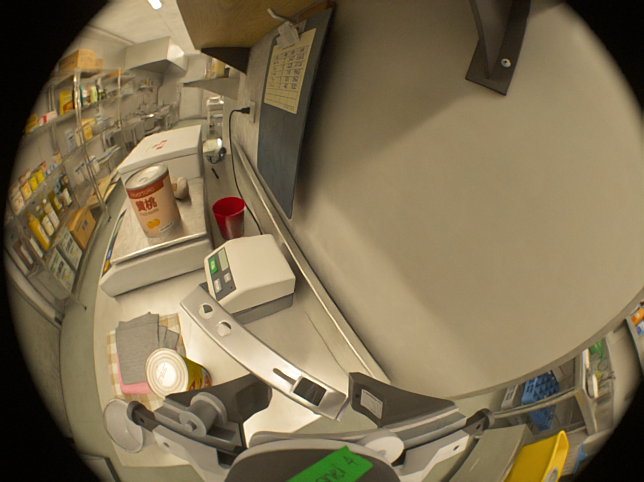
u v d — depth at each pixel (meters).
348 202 0.226
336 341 0.285
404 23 0.082
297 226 0.375
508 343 0.097
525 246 0.083
